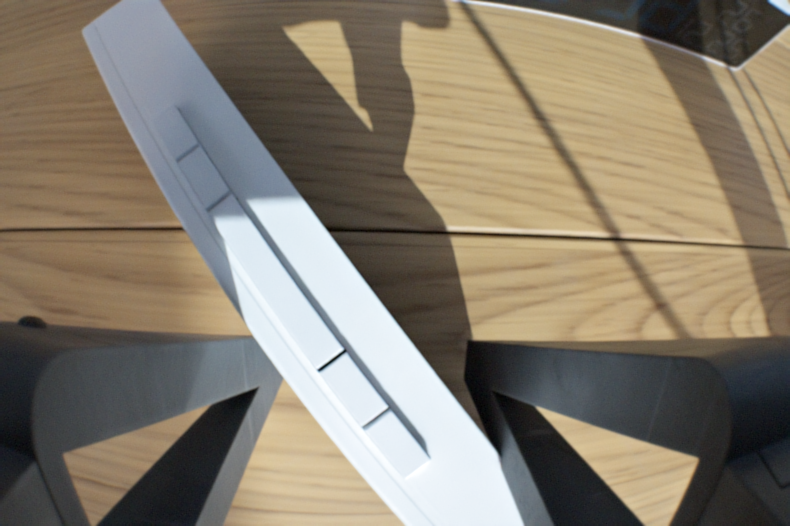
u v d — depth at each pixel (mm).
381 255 152
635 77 176
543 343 75
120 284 143
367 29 169
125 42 92
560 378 61
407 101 163
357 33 168
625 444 145
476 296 151
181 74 91
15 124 151
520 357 75
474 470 79
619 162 166
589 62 175
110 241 146
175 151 84
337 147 158
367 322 83
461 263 153
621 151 167
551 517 58
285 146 157
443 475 79
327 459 138
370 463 78
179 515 56
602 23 178
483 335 149
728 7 141
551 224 158
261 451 137
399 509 77
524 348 73
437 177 158
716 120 177
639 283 157
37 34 161
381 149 159
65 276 142
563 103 169
